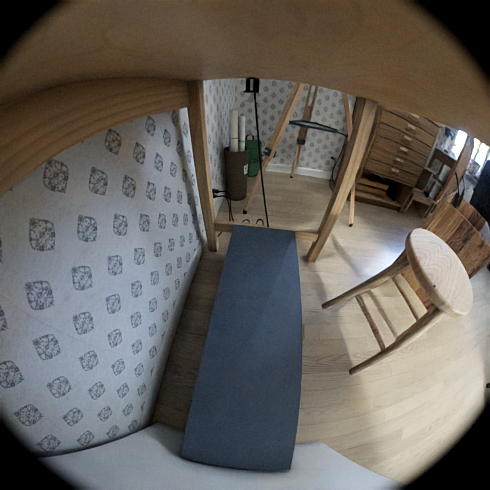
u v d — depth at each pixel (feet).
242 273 1.701
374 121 2.452
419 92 0.255
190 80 1.060
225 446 0.614
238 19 0.177
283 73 0.785
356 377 1.333
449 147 2.254
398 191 3.758
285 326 1.309
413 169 2.765
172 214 1.661
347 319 1.905
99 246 0.777
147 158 1.098
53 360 0.369
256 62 0.575
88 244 0.694
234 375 1.031
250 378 1.013
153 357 1.343
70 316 0.545
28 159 0.229
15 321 0.236
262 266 1.760
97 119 0.459
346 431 0.861
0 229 0.211
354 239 2.992
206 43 0.318
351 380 1.321
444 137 2.358
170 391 1.328
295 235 2.297
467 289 0.539
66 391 0.362
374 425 0.796
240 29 0.229
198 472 0.391
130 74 0.482
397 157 2.741
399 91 0.374
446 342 1.172
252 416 0.796
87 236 0.684
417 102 0.367
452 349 1.022
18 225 0.293
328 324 1.890
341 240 2.973
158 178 1.304
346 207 3.797
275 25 0.195
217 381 0.994
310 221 3.359
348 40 0.178
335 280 2.363
